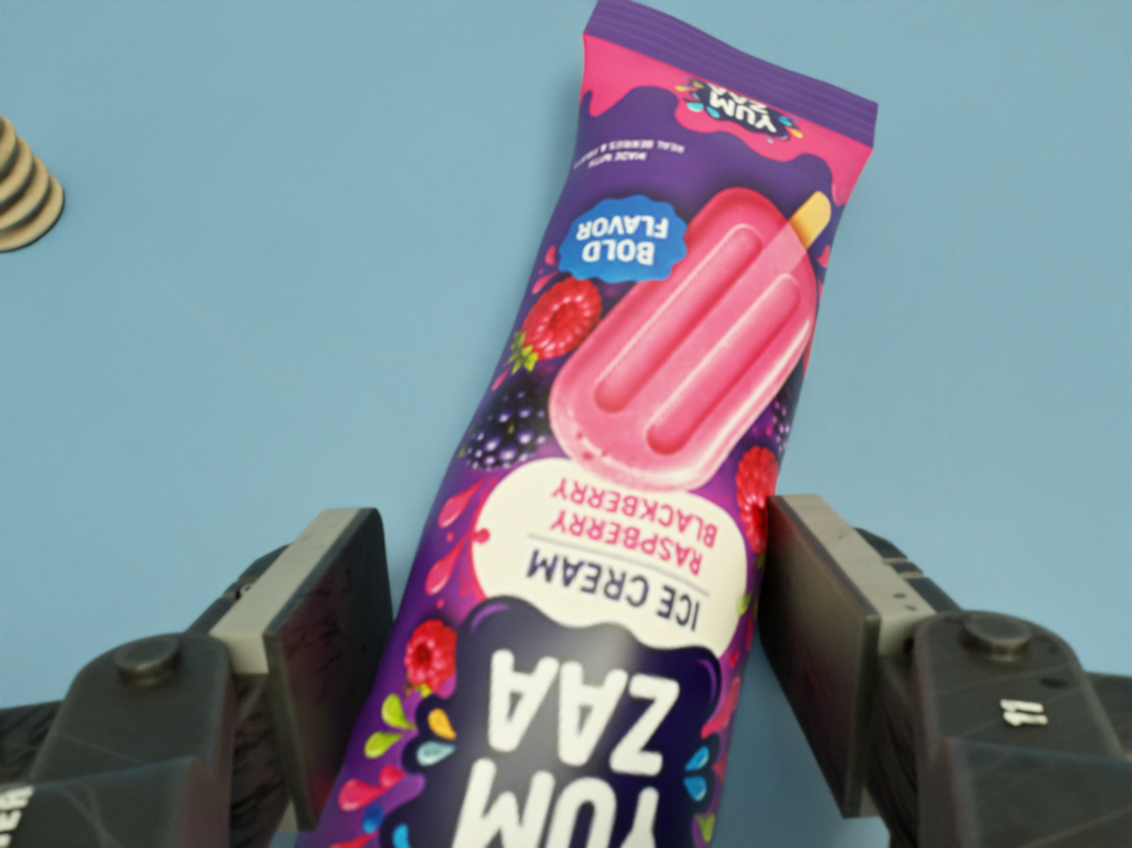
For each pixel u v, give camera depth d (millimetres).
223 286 136
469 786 73
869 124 140
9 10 170
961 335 135
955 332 135
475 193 146
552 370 94
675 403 94
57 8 170
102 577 114
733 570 89
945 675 53
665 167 108
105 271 138
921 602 66
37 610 112
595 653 78
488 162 149
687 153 110
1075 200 149
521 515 86
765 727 107
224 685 55
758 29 167
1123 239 145
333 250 140
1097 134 157
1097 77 165
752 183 110
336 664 79
